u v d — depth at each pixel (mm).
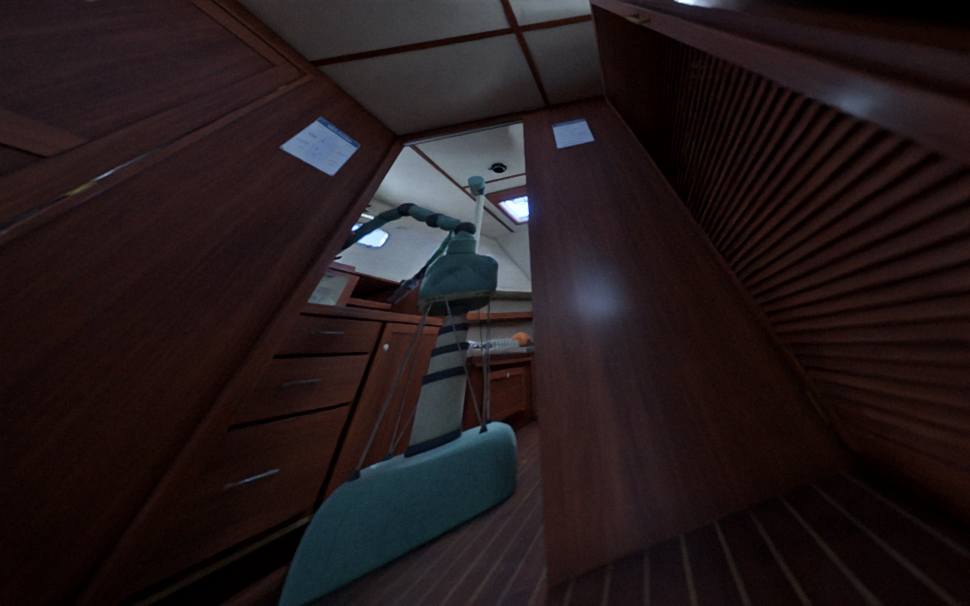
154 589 550
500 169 1979
